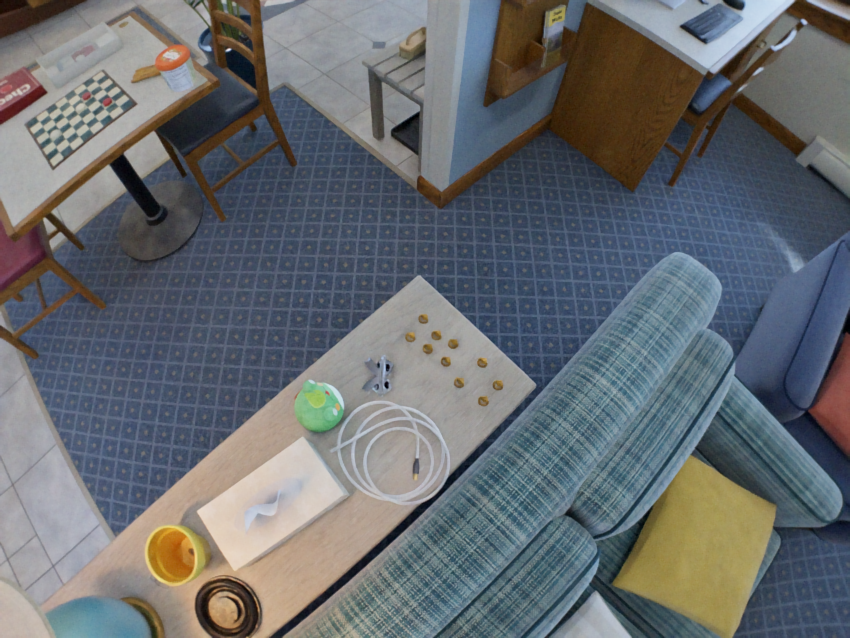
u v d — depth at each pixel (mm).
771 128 2297
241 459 786
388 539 1439
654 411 771
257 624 663
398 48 1724
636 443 742
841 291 1181
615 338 831
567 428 751
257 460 787
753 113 2333
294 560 721
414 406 838
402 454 803
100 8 2713
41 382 1582
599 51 1647
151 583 682
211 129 1510
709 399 771
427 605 631
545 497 703
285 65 2339
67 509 1392
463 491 726
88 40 1336
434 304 919
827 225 2061
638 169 1925
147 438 1529
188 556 700
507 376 865
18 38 2565
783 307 1407
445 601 635
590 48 1668
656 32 1411
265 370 1654
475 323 1754
